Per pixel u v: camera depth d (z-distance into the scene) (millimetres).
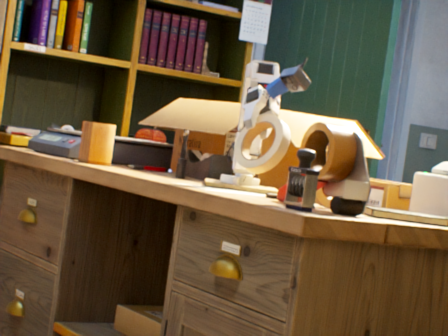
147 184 2138
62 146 2668
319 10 4803
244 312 1832
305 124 2446
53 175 2633
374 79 4415
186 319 2000
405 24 5686
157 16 4583
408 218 1864
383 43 4389
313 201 1767
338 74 4631
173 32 4632
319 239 1719
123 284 2624
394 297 1815
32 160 2696
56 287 2542
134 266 2635
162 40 4608
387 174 5700
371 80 4431
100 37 4694
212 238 1949
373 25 4458
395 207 2195
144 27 4557
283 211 1719
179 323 2020
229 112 2482
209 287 1940
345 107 4564
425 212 2030
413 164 5732
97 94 4712
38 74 4559
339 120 2550
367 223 1736
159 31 4622
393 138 5691
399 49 5725
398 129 5664
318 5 4813
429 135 5759
